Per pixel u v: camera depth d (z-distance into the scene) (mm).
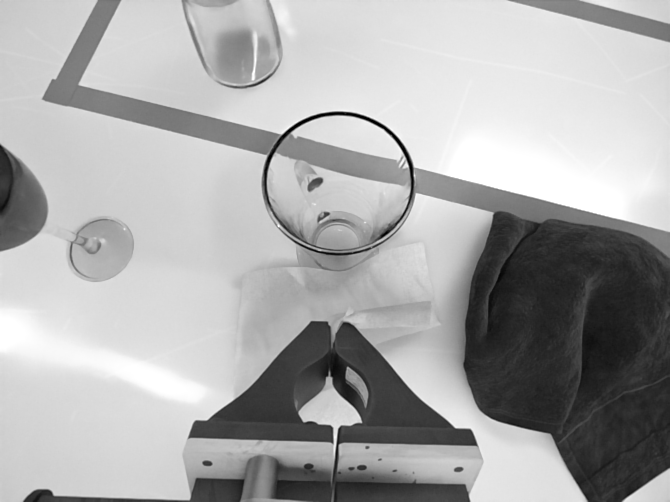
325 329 174
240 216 341
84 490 288
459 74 377
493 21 393
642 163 356
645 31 391
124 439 297
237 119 364
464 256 334
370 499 111
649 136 363
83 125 361
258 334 310
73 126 361
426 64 380
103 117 363
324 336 170
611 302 283
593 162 356
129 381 307
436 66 379
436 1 398
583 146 360
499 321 281
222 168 351
